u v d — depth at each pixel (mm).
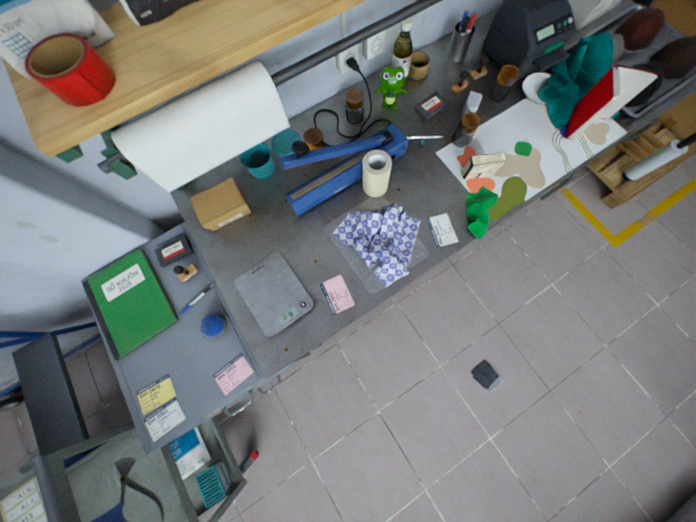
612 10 1116
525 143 955
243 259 866
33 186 628
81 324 1344
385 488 1363
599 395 1453
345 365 1522
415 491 1357
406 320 1580
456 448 1403
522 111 991
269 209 911
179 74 453
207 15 489
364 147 822
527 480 1359
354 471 1386
